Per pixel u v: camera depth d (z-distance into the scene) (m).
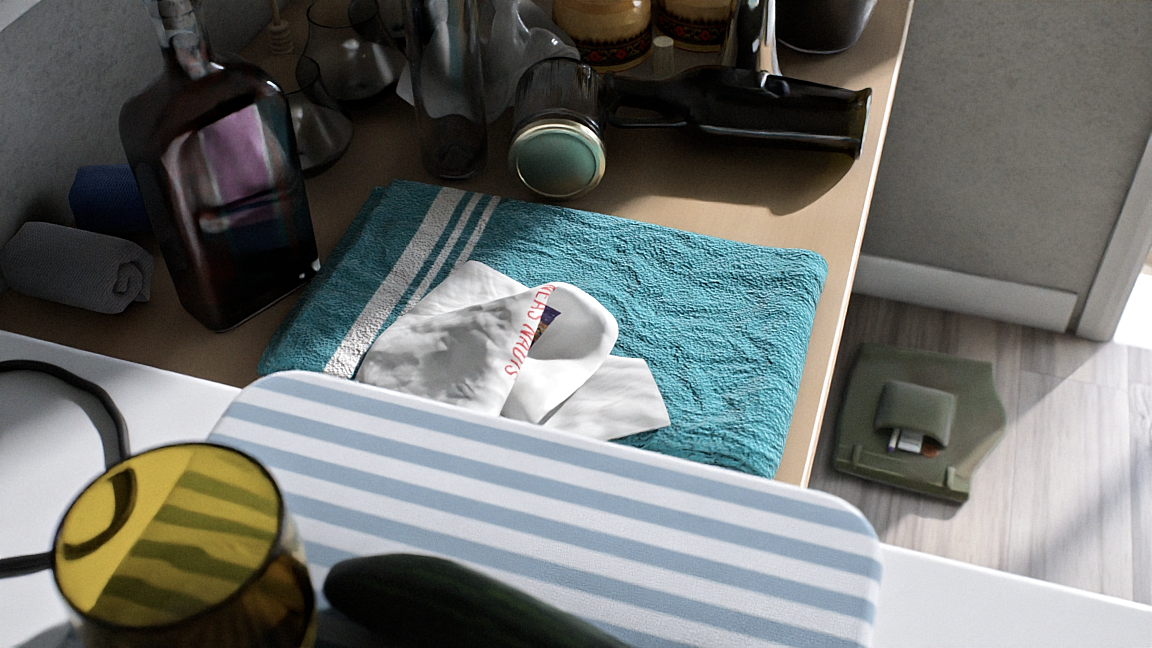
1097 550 1.717
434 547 0.476
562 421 0.696
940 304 2.095
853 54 1.039
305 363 0.737
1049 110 1.792
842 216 0.873
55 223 0.873
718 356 0.740
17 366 0.662
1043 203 1.905
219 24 1.027
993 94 1.804
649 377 0.708
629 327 0.761
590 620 0.450
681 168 0.919
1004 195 1.918
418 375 0.701
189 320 0.803
